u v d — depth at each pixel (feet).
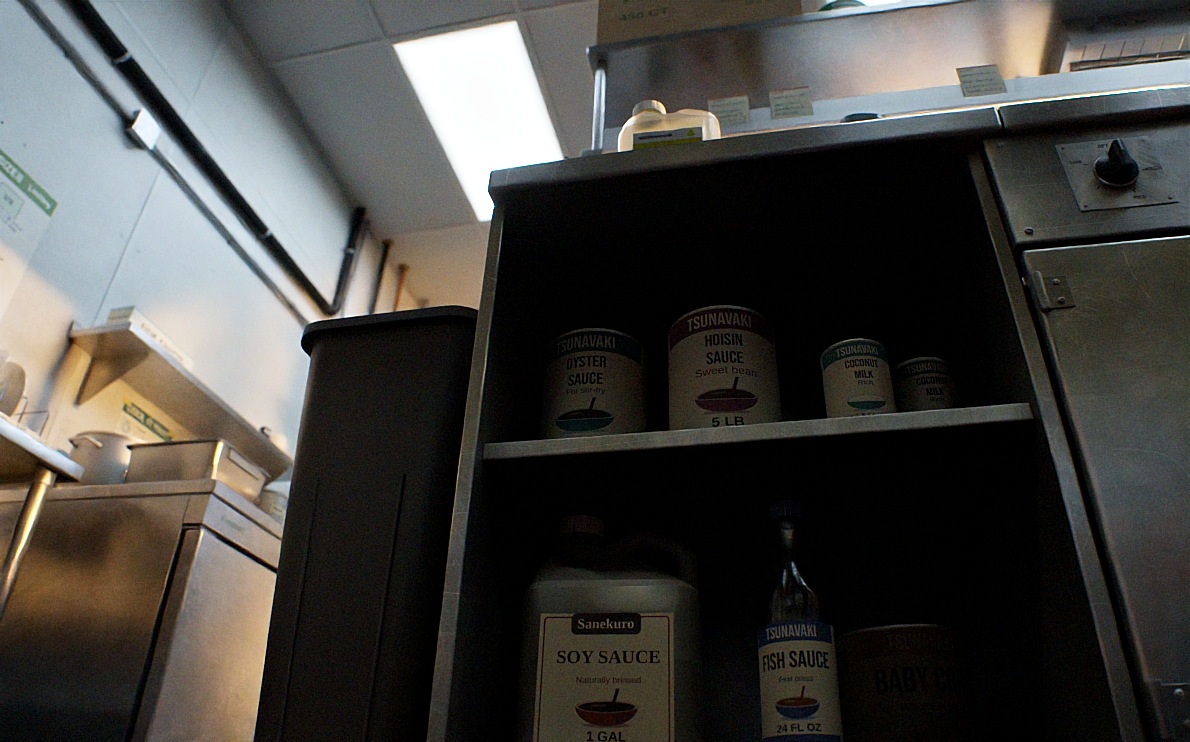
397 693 2.780
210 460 6.767
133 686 5.528
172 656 5.635
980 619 3.382
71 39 8.138
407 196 14.073
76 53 8.102
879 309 3.936
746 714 4.301
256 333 11.154
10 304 7.254
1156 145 2.792
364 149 13.136
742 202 3.344
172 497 6.314
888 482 2.931
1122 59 5.403
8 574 5.580
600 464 2.866
